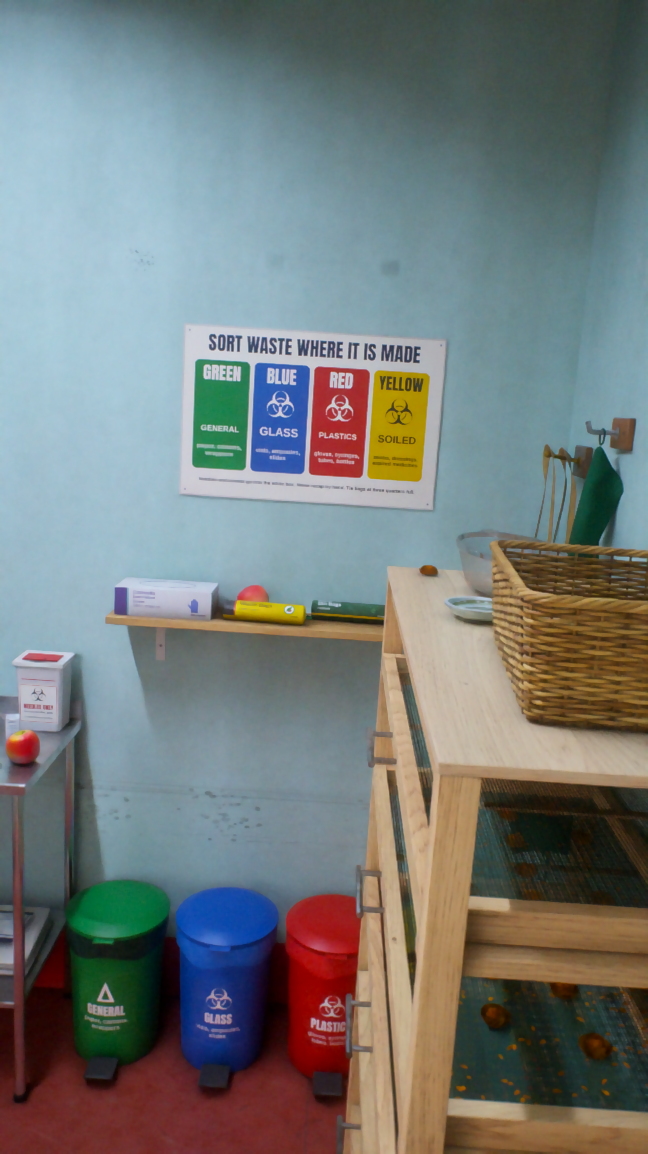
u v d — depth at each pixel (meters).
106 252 2.061
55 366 2.114
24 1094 2.047
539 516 2.022
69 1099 2.059
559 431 2.118
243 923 2.131
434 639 1.123
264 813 2.327
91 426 2.140
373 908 1.208
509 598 0.921
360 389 2.105
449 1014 0.778
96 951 2.082
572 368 2.089
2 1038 2.238
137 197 2.036
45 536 2.195
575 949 0.811
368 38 1.960
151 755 2.302
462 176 2.012
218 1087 2.086
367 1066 1.496
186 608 2.074
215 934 2.089
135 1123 2.003
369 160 2.009
